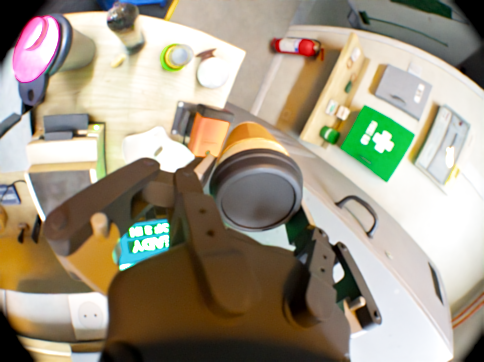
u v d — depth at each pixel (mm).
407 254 256
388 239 276
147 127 350
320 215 283
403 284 157
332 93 719
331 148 961
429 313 102
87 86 189
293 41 876
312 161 542
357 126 714
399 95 531
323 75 920
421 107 447
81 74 161
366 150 692
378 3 606
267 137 114
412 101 480
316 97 995
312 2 859
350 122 840
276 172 87
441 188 415
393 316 149
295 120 1154
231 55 341
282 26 1007
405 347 99
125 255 291
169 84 313
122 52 195
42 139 123
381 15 776
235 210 106
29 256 152
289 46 922
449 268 335
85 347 61
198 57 304
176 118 373
